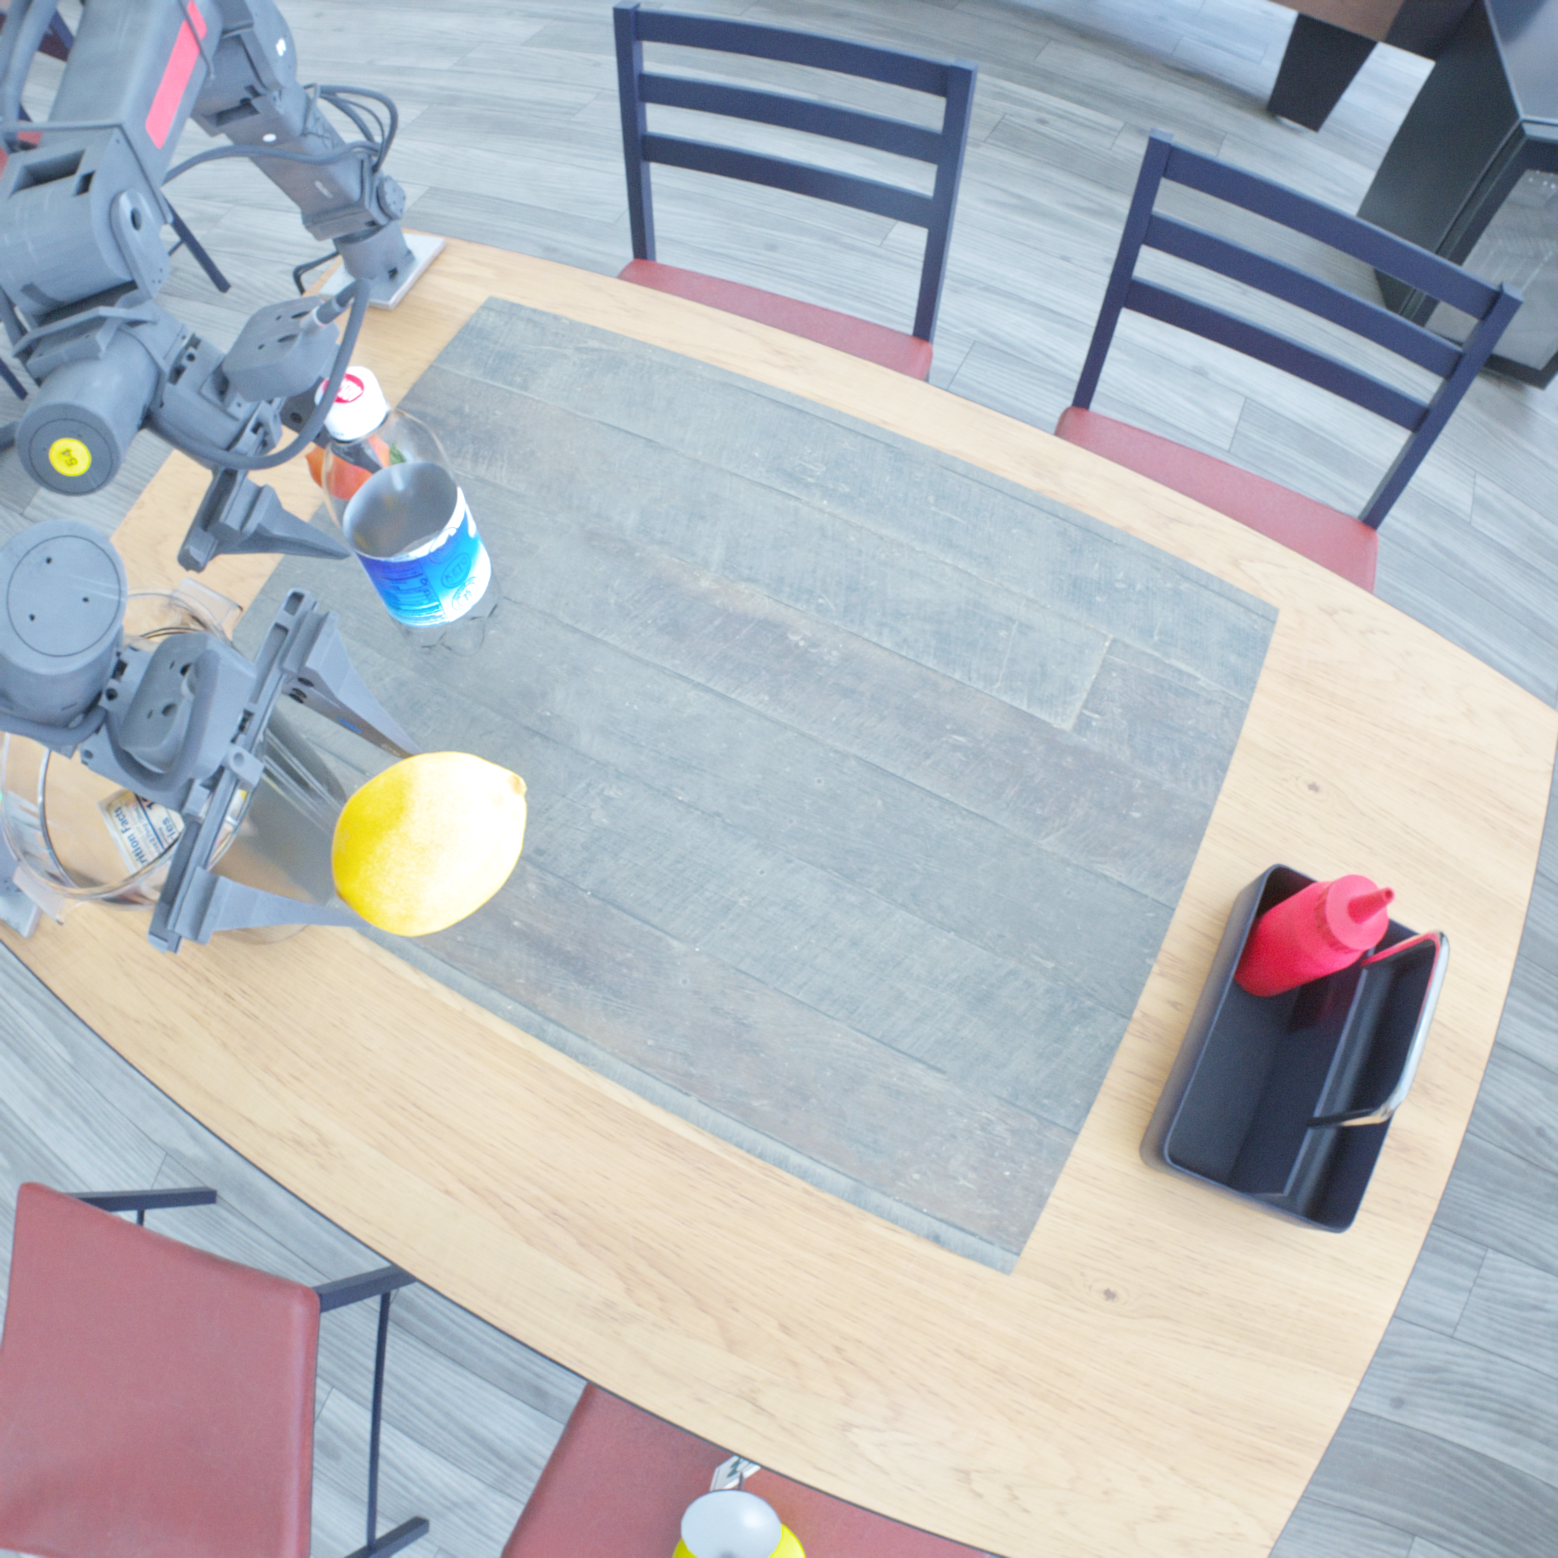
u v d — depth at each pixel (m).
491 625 0.756
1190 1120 0.636
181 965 0.685
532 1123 0.650
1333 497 1.644
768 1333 0.607
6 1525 0.780
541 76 2.074
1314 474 1.659
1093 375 1.092
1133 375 1.724
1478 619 1.570
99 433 0.390
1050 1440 0.577
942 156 0.933
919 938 0.680
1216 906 0.681
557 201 1.902
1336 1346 0.583
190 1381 0.834
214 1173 1.350
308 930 0.691
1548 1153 1.290
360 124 0.668
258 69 0.493
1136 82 2.039
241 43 0.478
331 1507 1.190
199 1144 1.363
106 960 0.686
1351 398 0.959
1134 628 0.743
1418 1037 0.454
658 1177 0.639
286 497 0.802
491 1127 0.650
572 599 0.760
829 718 0.727
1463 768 0.705
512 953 0.683
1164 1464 0.566
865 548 0.766
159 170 0.407
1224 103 2.023
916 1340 0.603
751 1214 0.631
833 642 0.744
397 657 0.751
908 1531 0.794
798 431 0.800
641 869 0.698
